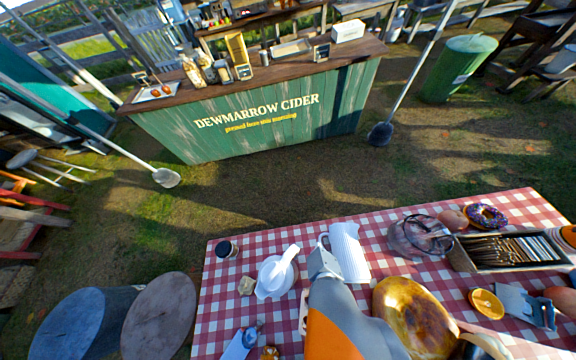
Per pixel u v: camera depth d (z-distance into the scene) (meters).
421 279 0.520
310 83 1.437
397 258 0.557
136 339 0.776
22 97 2.081
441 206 0.624
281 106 1.594
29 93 1.061
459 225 0.523
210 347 0.515
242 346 0.485
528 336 0.429
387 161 1.776
